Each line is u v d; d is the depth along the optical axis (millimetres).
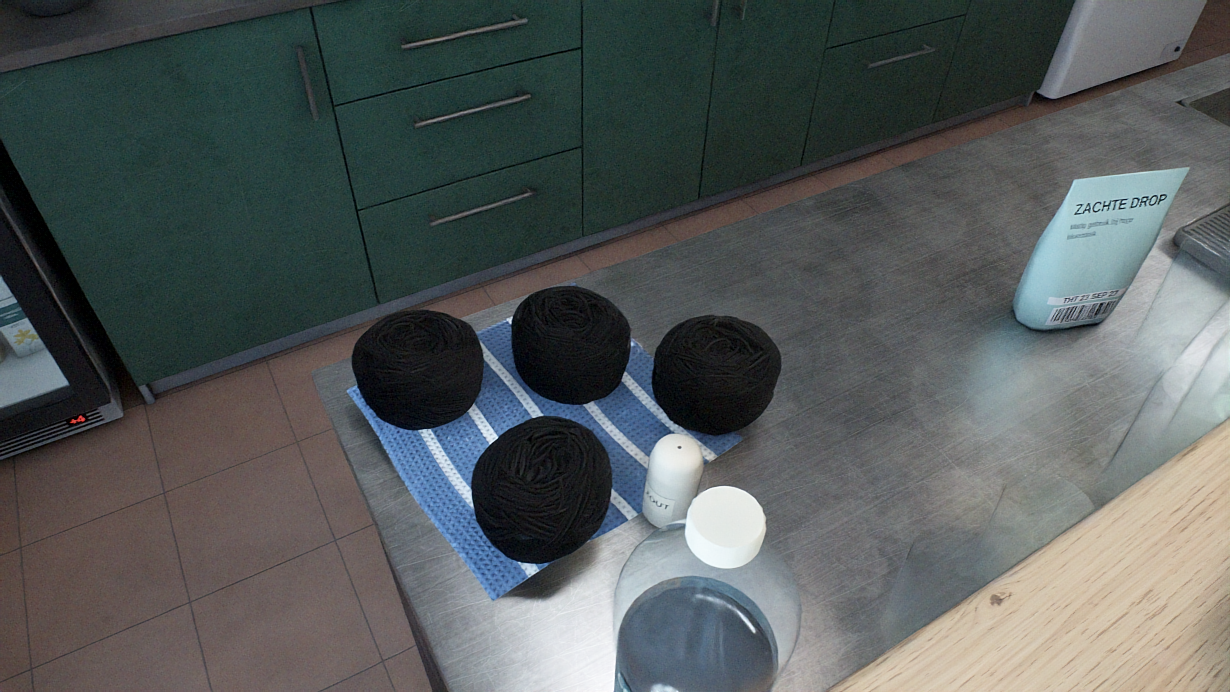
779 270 967
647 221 2497
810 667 627
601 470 656
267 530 1723
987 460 774
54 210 1543
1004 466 769
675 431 789
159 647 1532
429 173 1936
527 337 759
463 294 2272
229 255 1801
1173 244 1029
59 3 1405
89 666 1499
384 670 1518
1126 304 941
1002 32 2725
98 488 1783
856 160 2817
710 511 335
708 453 771
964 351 878
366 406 800
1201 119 1271
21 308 1574
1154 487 497
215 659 1520
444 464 754
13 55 1334
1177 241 1020
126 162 1559
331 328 2138
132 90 1484
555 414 800
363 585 1641
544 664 624
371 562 1678
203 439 1890
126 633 1548
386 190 1905
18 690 1459
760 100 2346
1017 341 892
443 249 2103
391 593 1630
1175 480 501
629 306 915
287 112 1665
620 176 2257
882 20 2392
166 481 1803
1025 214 1064
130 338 1801
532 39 1849
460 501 726
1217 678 410
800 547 703
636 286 940
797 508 731
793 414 809
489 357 853
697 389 725
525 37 1837
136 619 1570
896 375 851
